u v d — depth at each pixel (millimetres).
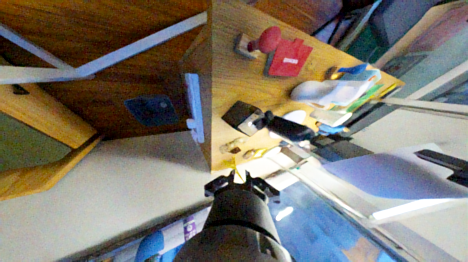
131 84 614
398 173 175
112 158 605
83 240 311
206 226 84
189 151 722
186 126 1024
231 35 139
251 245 54
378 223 306
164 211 394
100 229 335
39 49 360
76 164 547
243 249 51
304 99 254
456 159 133
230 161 507
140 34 488
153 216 378
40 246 294
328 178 631
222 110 235
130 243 317
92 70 441
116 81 579
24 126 391
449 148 644
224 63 162
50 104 492
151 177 517
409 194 169
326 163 285
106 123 722
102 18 420
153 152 681
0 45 383
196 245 57
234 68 174
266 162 691
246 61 173
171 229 414
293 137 230
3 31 314
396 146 808
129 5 421
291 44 166
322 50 216
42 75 304
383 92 597
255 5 563
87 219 354
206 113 282
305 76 256
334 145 700
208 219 90
